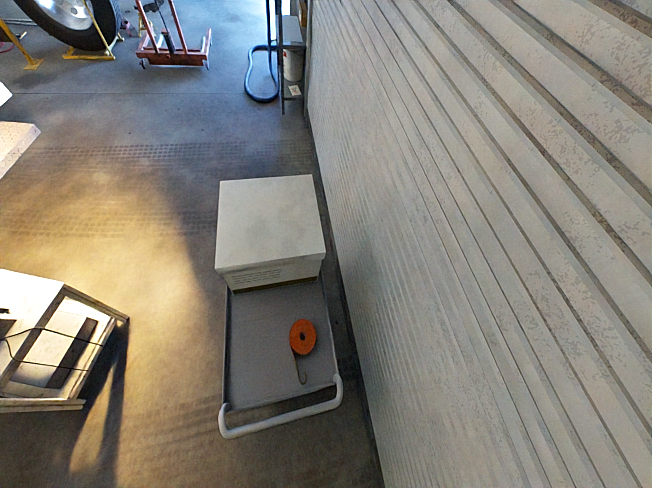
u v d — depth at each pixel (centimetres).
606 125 33.5
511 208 48.3
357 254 147.2
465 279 61.8
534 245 44.5
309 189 97.1
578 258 38.9
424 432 88.6
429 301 79.2
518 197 46.7
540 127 41.8
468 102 56.8
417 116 76.2
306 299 101.1
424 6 69.3
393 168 94.4
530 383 47.1
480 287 57.5
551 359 43.1
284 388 84.7
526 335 48.3
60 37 287.2
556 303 41.7
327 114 195.1
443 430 76.2
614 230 34.4
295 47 242.2
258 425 71.8
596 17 33.8
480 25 52.1
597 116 34.4
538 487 47.2
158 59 305.1
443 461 77.3
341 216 176.6
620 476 35.2
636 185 32.0
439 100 67.6
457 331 66.1
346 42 136.8
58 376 128.7
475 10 52.7
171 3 263.2
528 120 43.7
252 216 87.4
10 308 108.5
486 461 60.2
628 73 31.2
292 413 74.4
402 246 92.3
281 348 90.8
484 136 53.7
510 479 54.5
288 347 91.2
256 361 87.6
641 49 30.0
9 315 106.7
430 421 82.7
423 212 77.4
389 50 92.4
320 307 100.2
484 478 60.7
